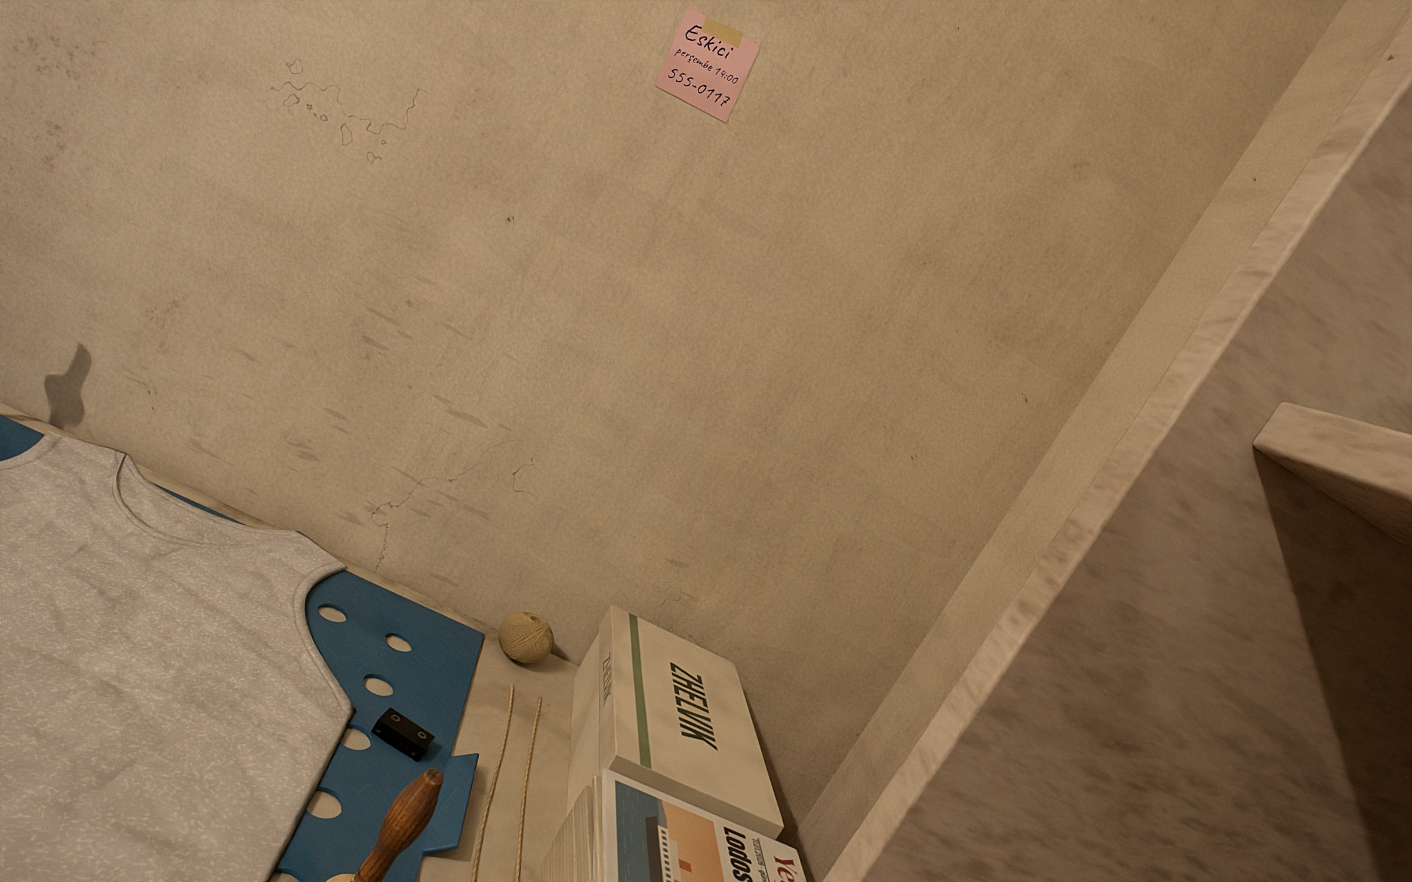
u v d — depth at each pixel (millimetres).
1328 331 280
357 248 943
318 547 986
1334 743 324
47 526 767
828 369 1046
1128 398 1015
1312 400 286
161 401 958
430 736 774
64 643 658
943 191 1007
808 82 957
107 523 816
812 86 959
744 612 1115
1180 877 332
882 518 1106
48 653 641
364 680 828
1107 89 1000
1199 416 282
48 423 950
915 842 312
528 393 1008
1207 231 1031
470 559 1051
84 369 940
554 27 911
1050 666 300
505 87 920
